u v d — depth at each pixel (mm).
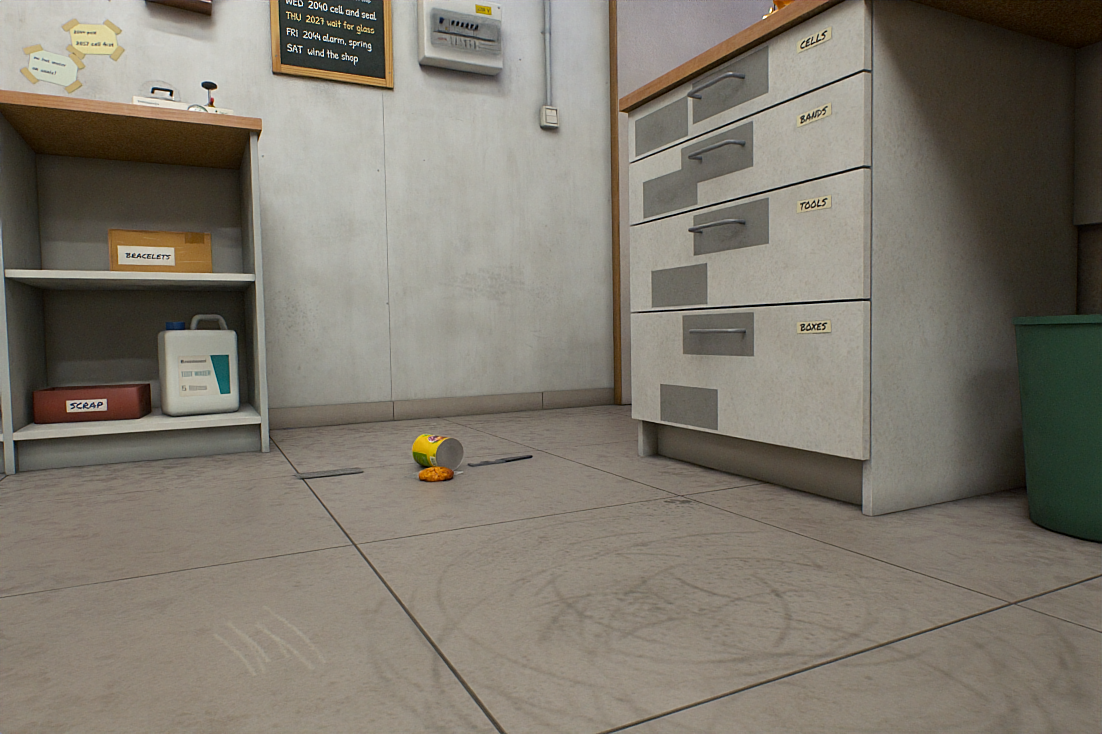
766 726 552
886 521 1123
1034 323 1037
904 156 1157
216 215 2252
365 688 622
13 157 1768
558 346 2843
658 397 1635
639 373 1701
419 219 2567
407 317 2560
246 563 972
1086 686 604
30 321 1876
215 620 778
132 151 2028
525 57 2732
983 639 697
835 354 1180
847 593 823
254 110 2306
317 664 669
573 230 2855
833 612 769
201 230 2234
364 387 2499
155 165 2171
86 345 2107
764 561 941
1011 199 1292
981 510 1179
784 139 1262
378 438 2117
